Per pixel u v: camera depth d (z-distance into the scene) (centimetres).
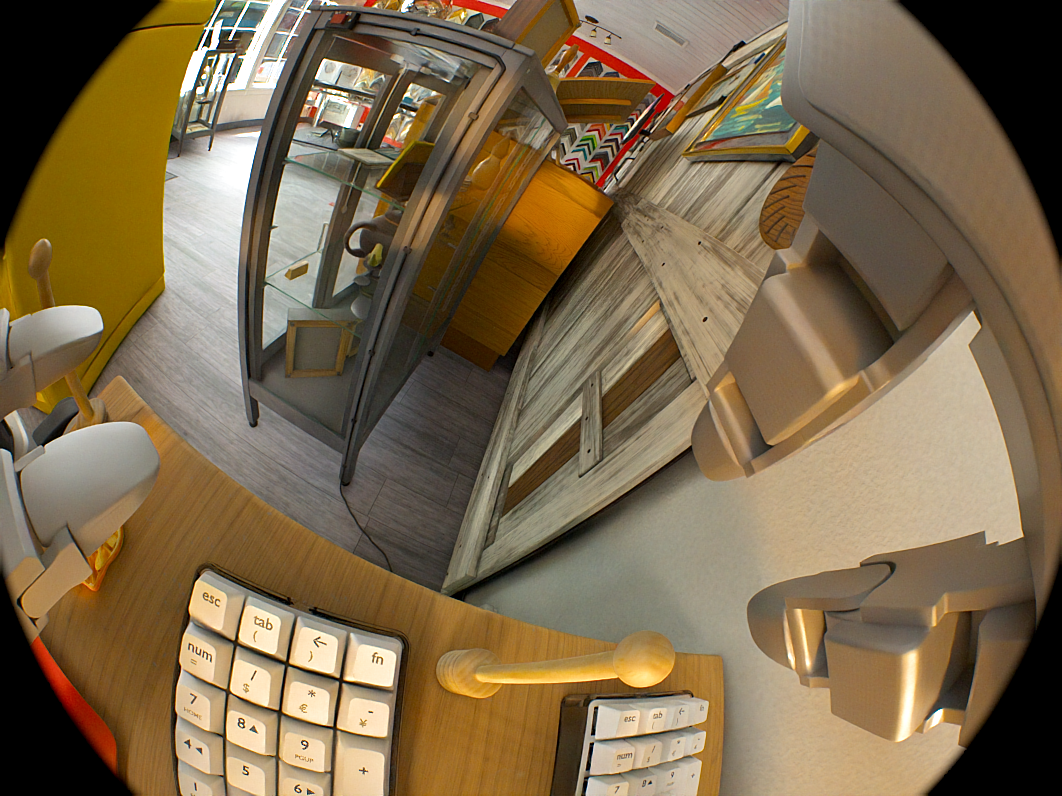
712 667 17.9
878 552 13.5
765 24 65.9
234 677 5.1
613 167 354.6
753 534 25.4
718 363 31.3
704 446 8.5
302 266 63.0
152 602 5.7
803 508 21.8
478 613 14.0
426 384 140.3
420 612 12.7
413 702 9.8
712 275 39.5
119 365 57.2
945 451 10.7
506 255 127.3
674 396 42.2
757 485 27.7
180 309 85.5
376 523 93.2
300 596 10.2
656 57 207.1
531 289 135.4
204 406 77.4
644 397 49.1
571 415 72.9
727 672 19.2
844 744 6.5
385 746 6.5
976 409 8.3
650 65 235.6
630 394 54.0
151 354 69.3
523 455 89.2
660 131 135.6
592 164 355.9
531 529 58.3
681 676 16.4
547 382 100.3
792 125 29.3
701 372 33.4
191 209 112.5
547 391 95.2
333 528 84.4
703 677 16.9
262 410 91.0
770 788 8.1
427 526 102.0
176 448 9.8
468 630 13.2
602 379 67.3
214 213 123.1
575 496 50.6
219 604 6.1
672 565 32.4
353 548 84.3
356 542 86.0
